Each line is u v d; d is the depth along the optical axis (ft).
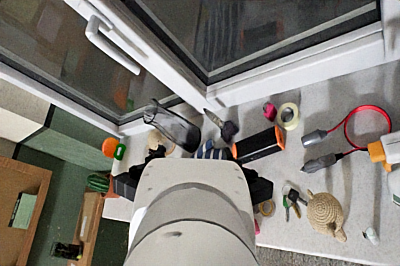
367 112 1.521
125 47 1.714
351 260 1.366
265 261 4.671
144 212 0.452
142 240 0.325
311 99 1.809
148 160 0.811
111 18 1.488
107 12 1.450
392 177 1.110
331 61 1.490
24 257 3.854
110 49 1.504
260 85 1.842
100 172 5.211
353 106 1.589
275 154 1.886
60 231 4.516
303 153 1.733
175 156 2.742
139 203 0.485
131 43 1.666
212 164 0.694
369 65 1.463
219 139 2.348
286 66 1.673
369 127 1.490
